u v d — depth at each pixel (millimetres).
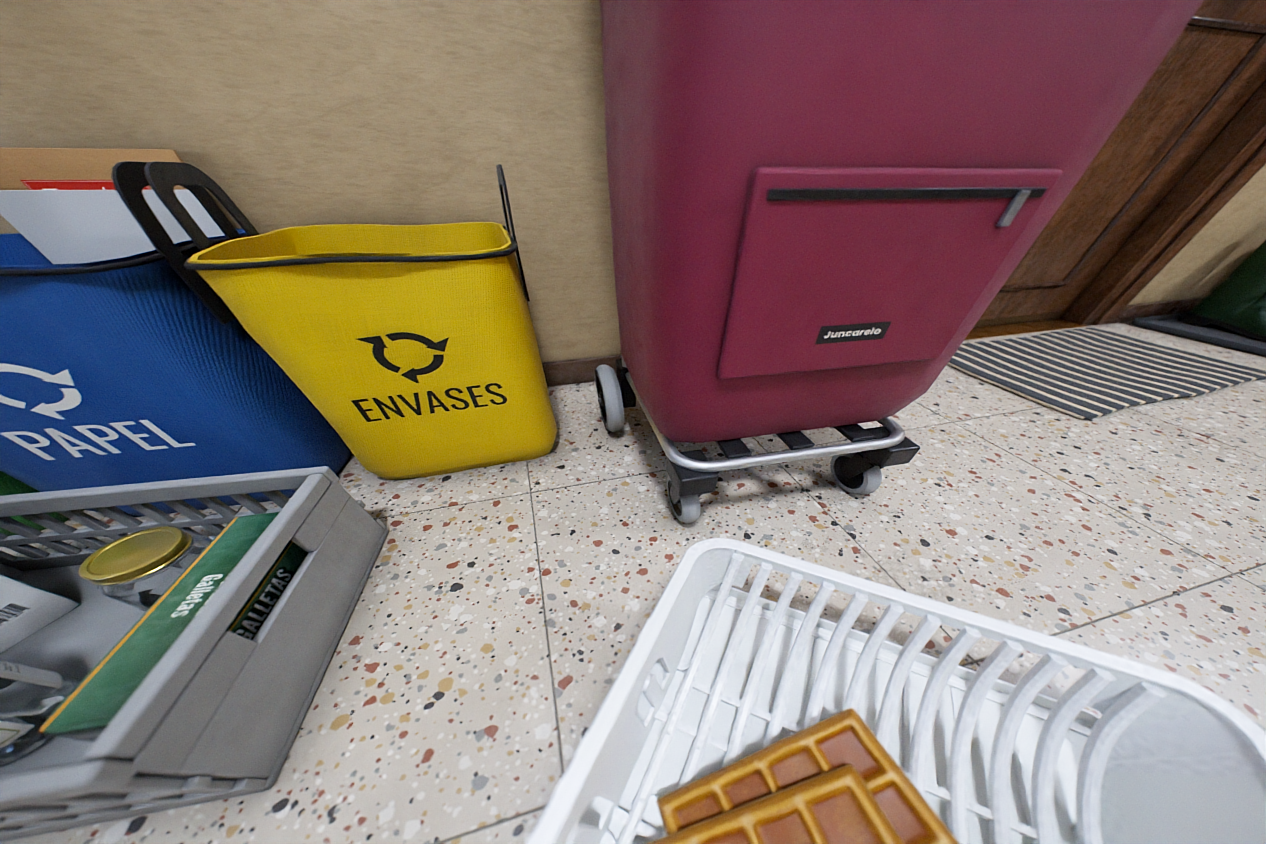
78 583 460
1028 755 332
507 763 328
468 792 313
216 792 283
